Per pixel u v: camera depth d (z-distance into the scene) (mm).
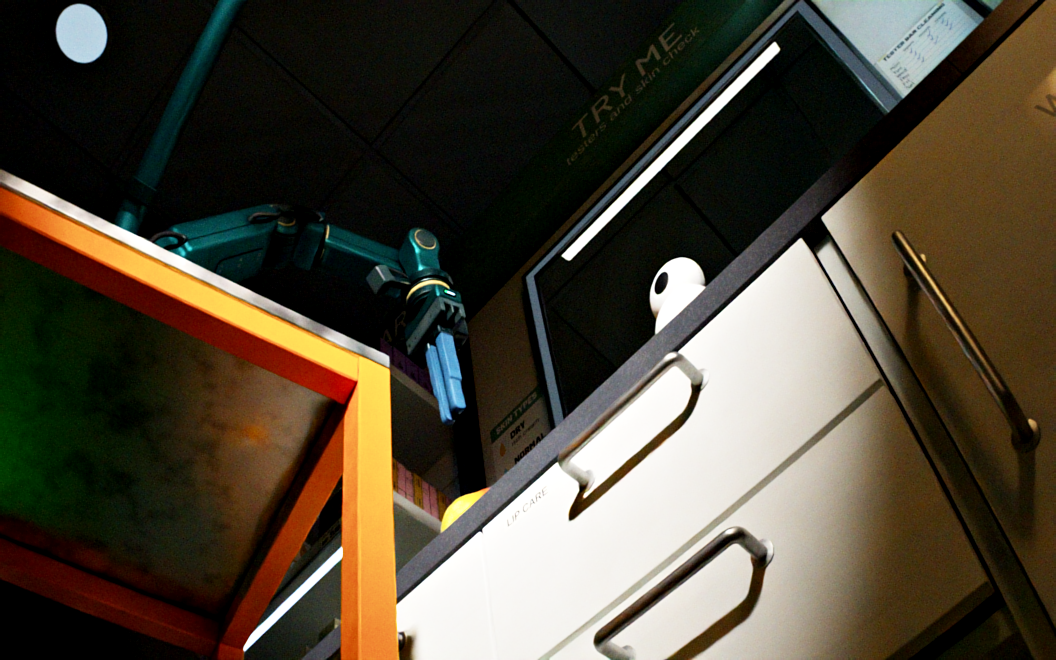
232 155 2753
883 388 601
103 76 2529
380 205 2940
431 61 2692
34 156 2622
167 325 716
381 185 2900
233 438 793
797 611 571
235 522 852
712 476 683
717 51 1834
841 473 596
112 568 865
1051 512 469
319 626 1709
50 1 2367
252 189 2830
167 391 753
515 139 2882
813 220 728
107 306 696
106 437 770
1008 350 538
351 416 728
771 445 654
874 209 682
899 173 678
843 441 607
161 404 760
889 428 583
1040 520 472
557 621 732
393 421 1859
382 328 2310
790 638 565
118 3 2416
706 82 1857
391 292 1220
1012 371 529
